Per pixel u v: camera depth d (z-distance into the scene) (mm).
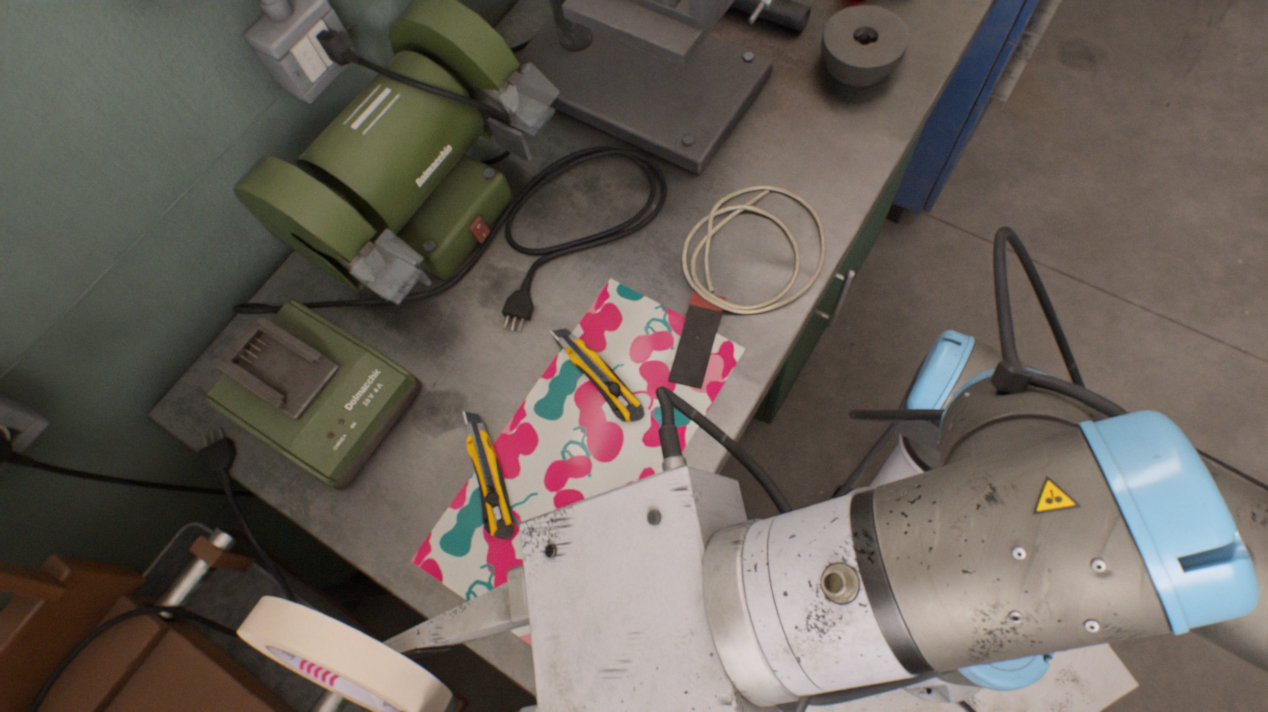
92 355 763
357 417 765
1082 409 284
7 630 656
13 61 583
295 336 795
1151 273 1764
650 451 784
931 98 948
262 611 342
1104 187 1868
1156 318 1717
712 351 825
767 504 1606
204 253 823
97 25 623
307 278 902
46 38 595
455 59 781
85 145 660
